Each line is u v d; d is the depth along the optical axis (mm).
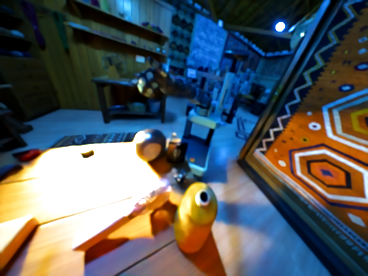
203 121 862
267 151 1117
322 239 695
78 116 1530
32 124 1160
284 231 783
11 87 998
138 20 1499
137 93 1996
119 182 309
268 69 6447
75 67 1441
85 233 180
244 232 727
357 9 604
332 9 696
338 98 673
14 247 160
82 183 280
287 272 585
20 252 163
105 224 193
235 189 1045
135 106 1726
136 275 173
